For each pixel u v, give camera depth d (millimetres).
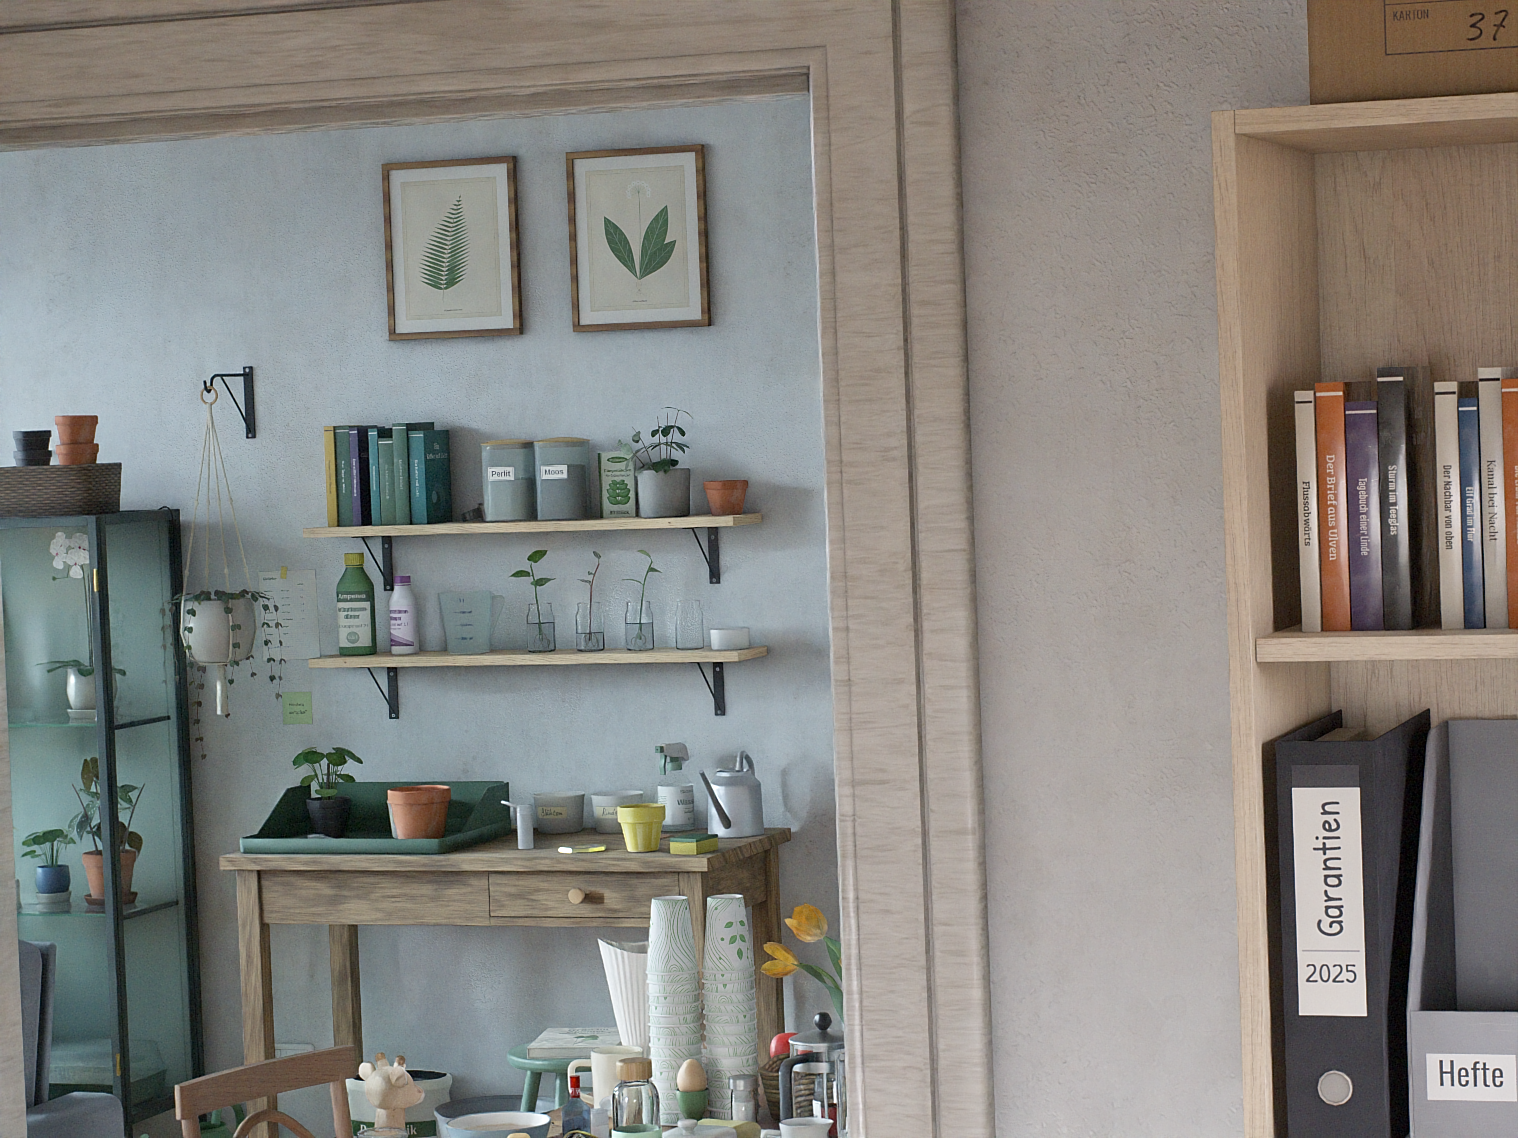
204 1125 8945
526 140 8896
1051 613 3314
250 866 8568
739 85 3425
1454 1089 2921
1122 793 3302
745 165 8727
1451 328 3165
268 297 9130
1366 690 3204
